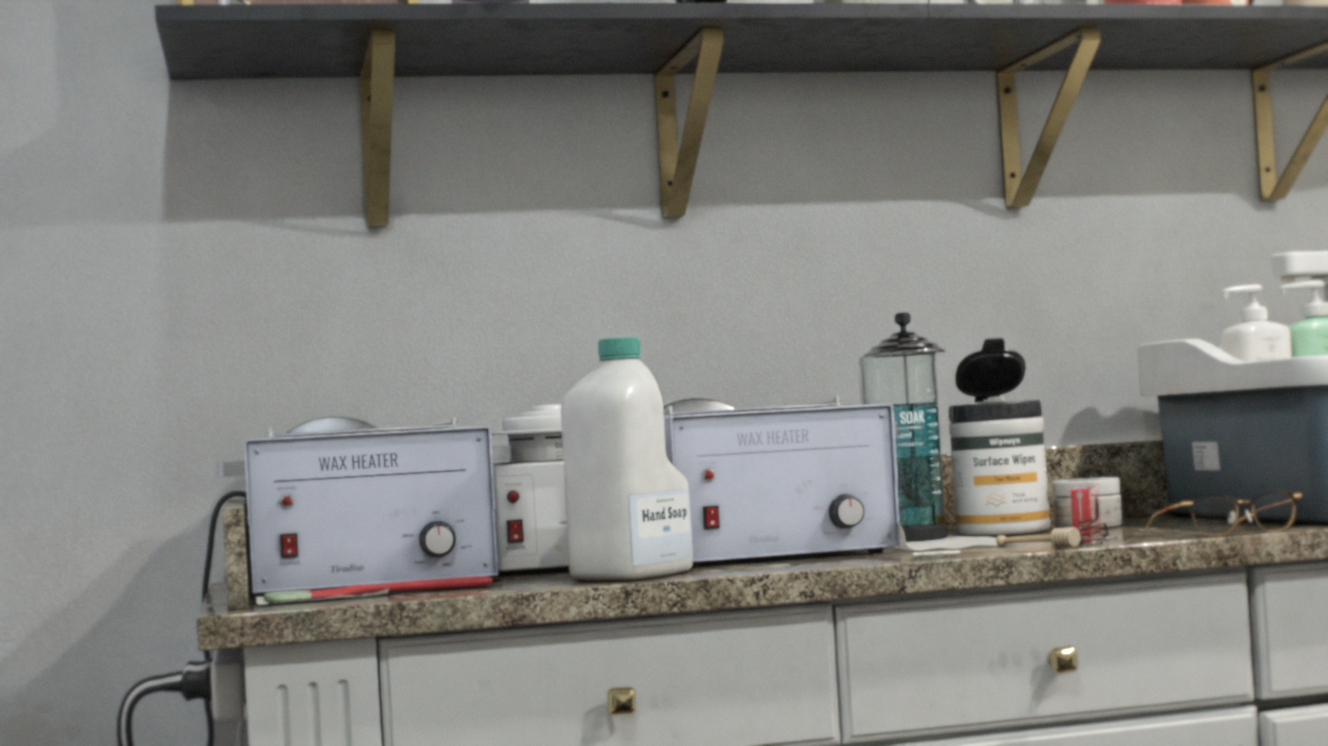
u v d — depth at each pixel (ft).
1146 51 7.666
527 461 6.549
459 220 7.356
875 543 6.443
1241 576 6.338
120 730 6.098
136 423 7.029
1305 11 7.170
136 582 7.004
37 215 6.976
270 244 7.177
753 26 6.773
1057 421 7.928
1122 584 6.234
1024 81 7.960
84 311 7.002
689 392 7.548
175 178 7.102
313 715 5.586
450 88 7.370
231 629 5.454
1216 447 7.119
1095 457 7.678
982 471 6.979
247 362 7.137
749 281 7.629
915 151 7.827
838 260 7.724
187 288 7.096
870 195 7.770
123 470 7.011
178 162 7.107
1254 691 6.567
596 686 5.785
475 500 6.153
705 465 6.304
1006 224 7.911
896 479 6.455
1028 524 6.959
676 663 5.849
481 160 7.387
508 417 7.368
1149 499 7.728
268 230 7.177
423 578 6.097
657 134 7.563
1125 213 8.046
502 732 5.709
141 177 7.072
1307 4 7.622
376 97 6.665
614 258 7.498
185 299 7.092
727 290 7.605
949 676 6.058
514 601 5.657
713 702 5.872
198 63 6.841
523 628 5.758
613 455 5.855
